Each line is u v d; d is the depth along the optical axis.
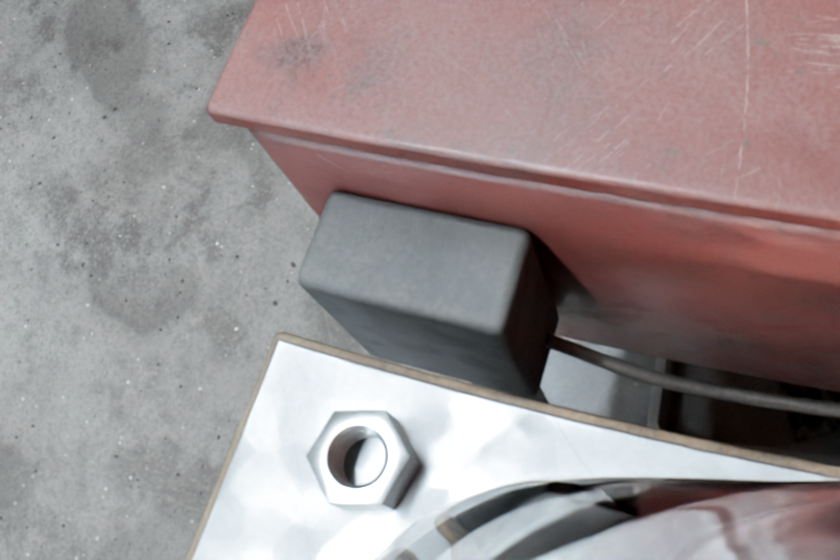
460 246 0.358
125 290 1.384
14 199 1.564
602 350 0.919
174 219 1.432
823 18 0.304
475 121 0.330
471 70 0.343
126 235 1.444
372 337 0.411
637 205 0.307
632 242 0.333
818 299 0.319
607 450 0.268
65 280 1.430
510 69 0.337
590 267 0.370
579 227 0.338
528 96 0.328
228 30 1.627
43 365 1.350
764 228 0.287
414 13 0.367
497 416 0.286
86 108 1.632
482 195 0.345
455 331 0.349
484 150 0.322
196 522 1.133
